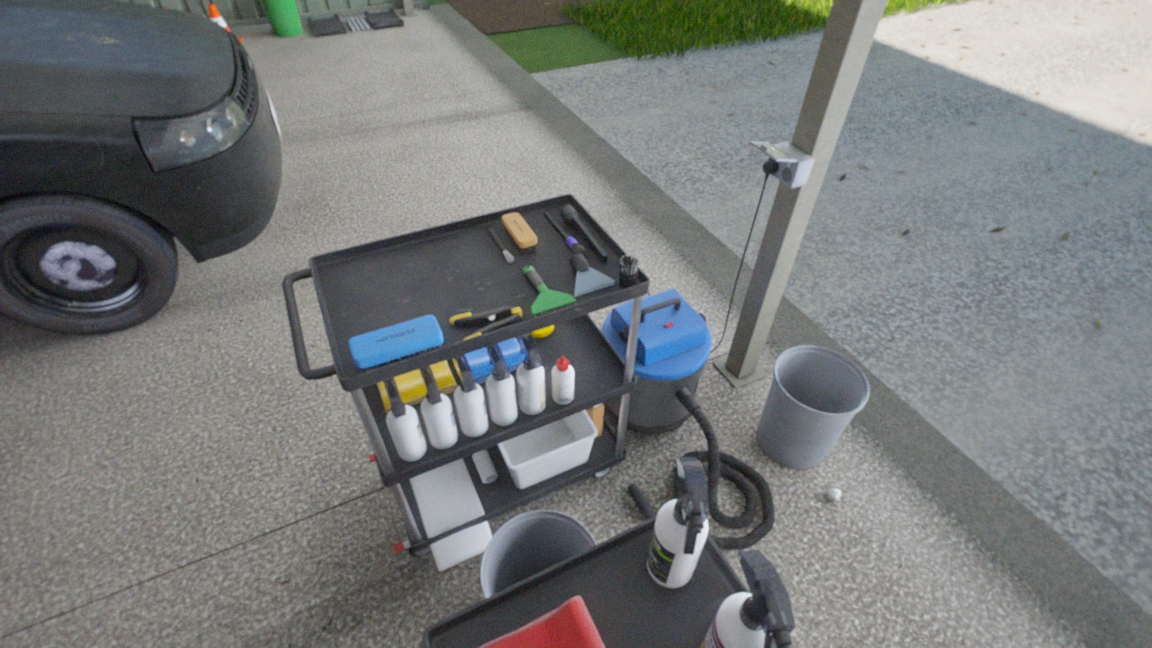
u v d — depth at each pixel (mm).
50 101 2024
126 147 2046
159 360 2331
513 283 1375
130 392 2208
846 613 1660
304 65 4755
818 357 1969
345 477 1955
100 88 2172
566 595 848
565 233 1504
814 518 1874
